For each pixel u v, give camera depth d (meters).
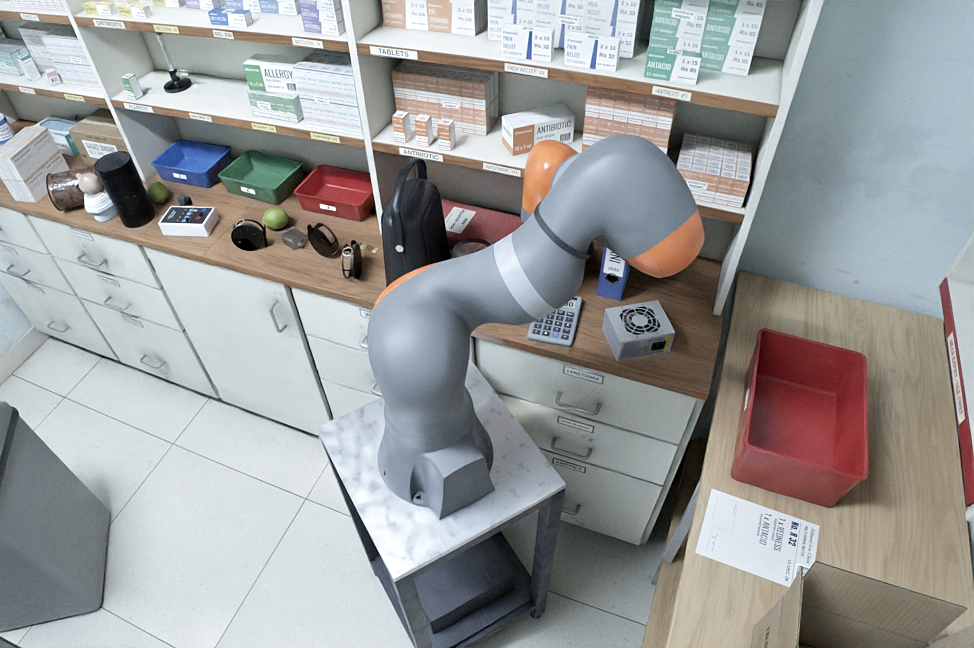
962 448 0.927
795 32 1.083
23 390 2.554
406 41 1.307
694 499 1.510
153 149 1.947
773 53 1.192
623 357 1.375
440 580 1.712
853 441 1.142
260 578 1.987
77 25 1.586
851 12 1.113
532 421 1.649
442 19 1.308
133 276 1.946
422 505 1.260
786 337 1.271
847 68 1.183
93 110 2.120
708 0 1.085
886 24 1.102
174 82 1.743
